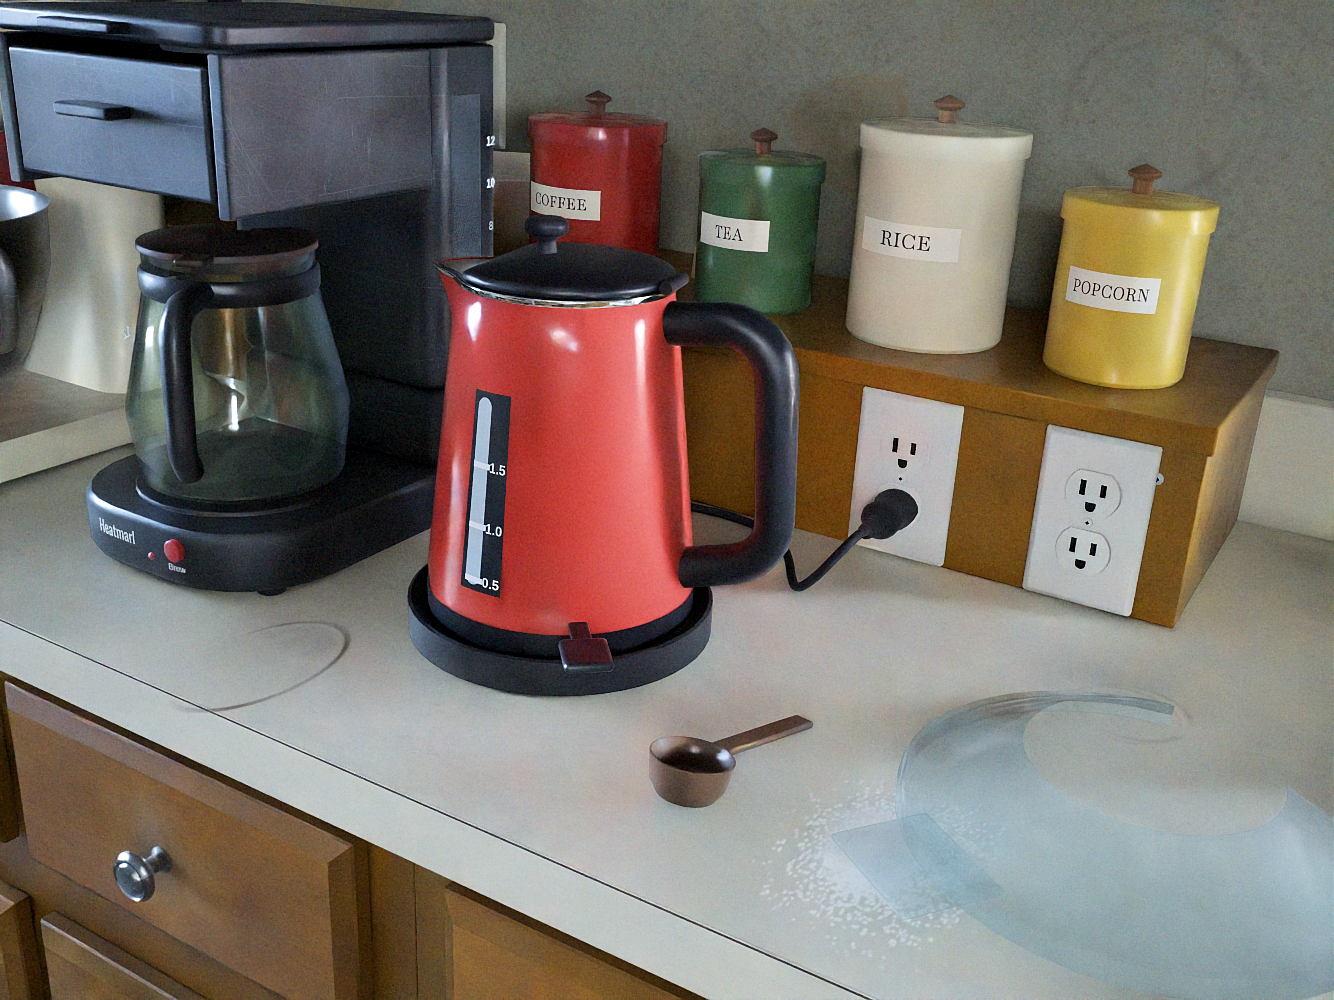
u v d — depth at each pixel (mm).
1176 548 830
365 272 899
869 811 649
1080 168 1029
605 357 696
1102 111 1009
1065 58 1011
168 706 728
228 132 702
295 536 821
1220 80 961
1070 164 1032
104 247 1072
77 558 872
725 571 754
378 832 664
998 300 921
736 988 568
